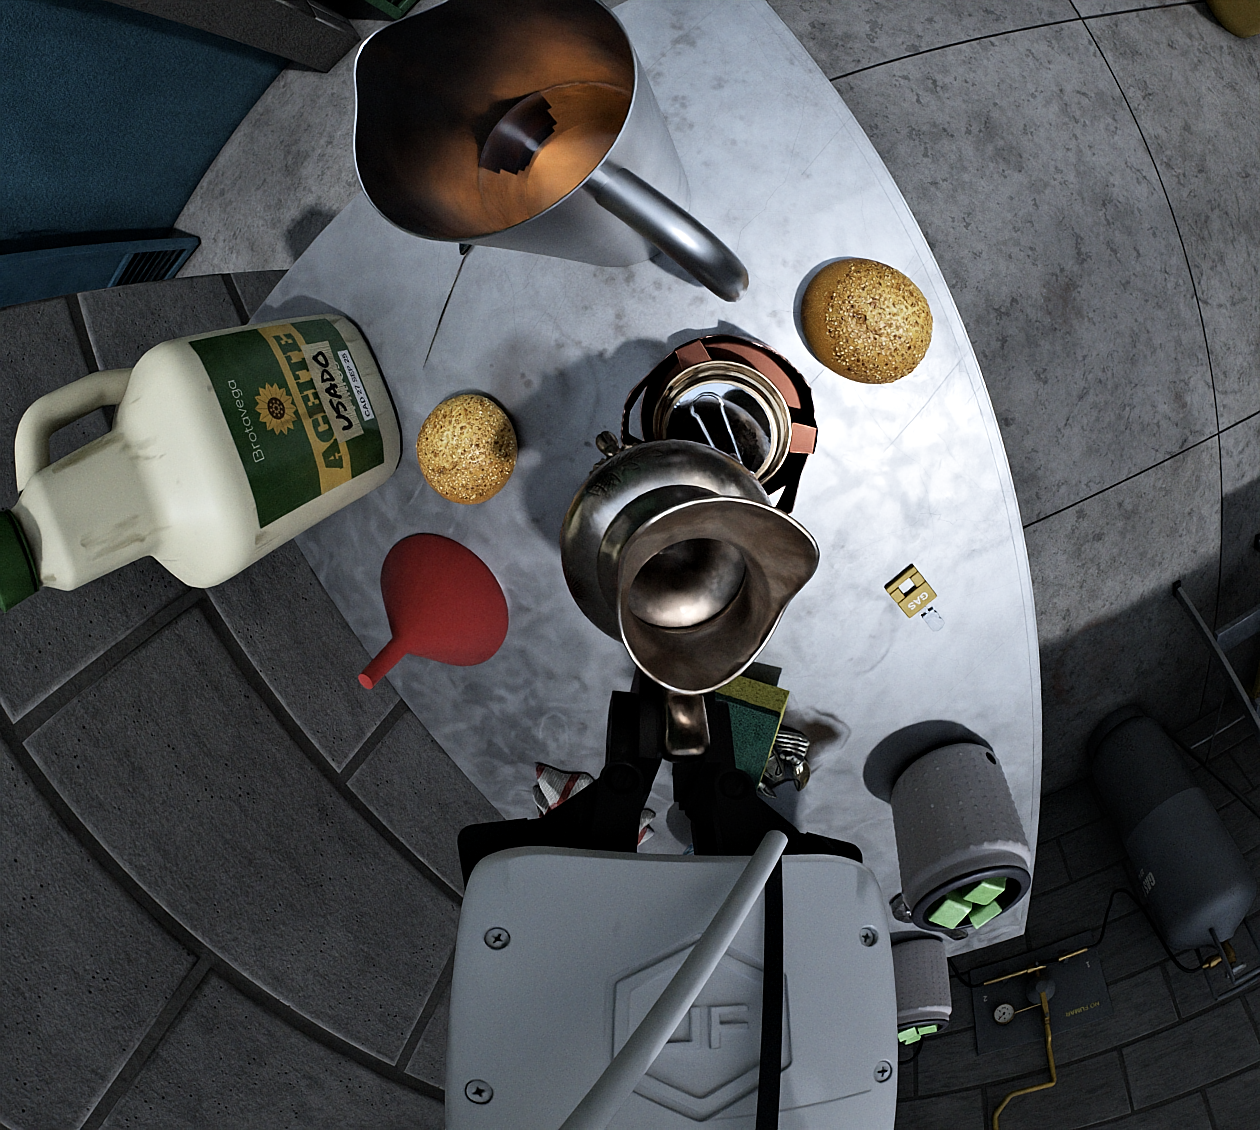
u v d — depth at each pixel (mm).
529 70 150
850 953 87
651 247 244
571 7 100
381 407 334
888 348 233
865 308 227
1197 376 719
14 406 192
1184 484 846
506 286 298
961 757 341
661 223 130
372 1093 242
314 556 437
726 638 170
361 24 793
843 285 229
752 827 127
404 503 386
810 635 356
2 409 182
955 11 536
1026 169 687
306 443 267
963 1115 637
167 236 1203
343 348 305
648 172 149
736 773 141
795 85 201
